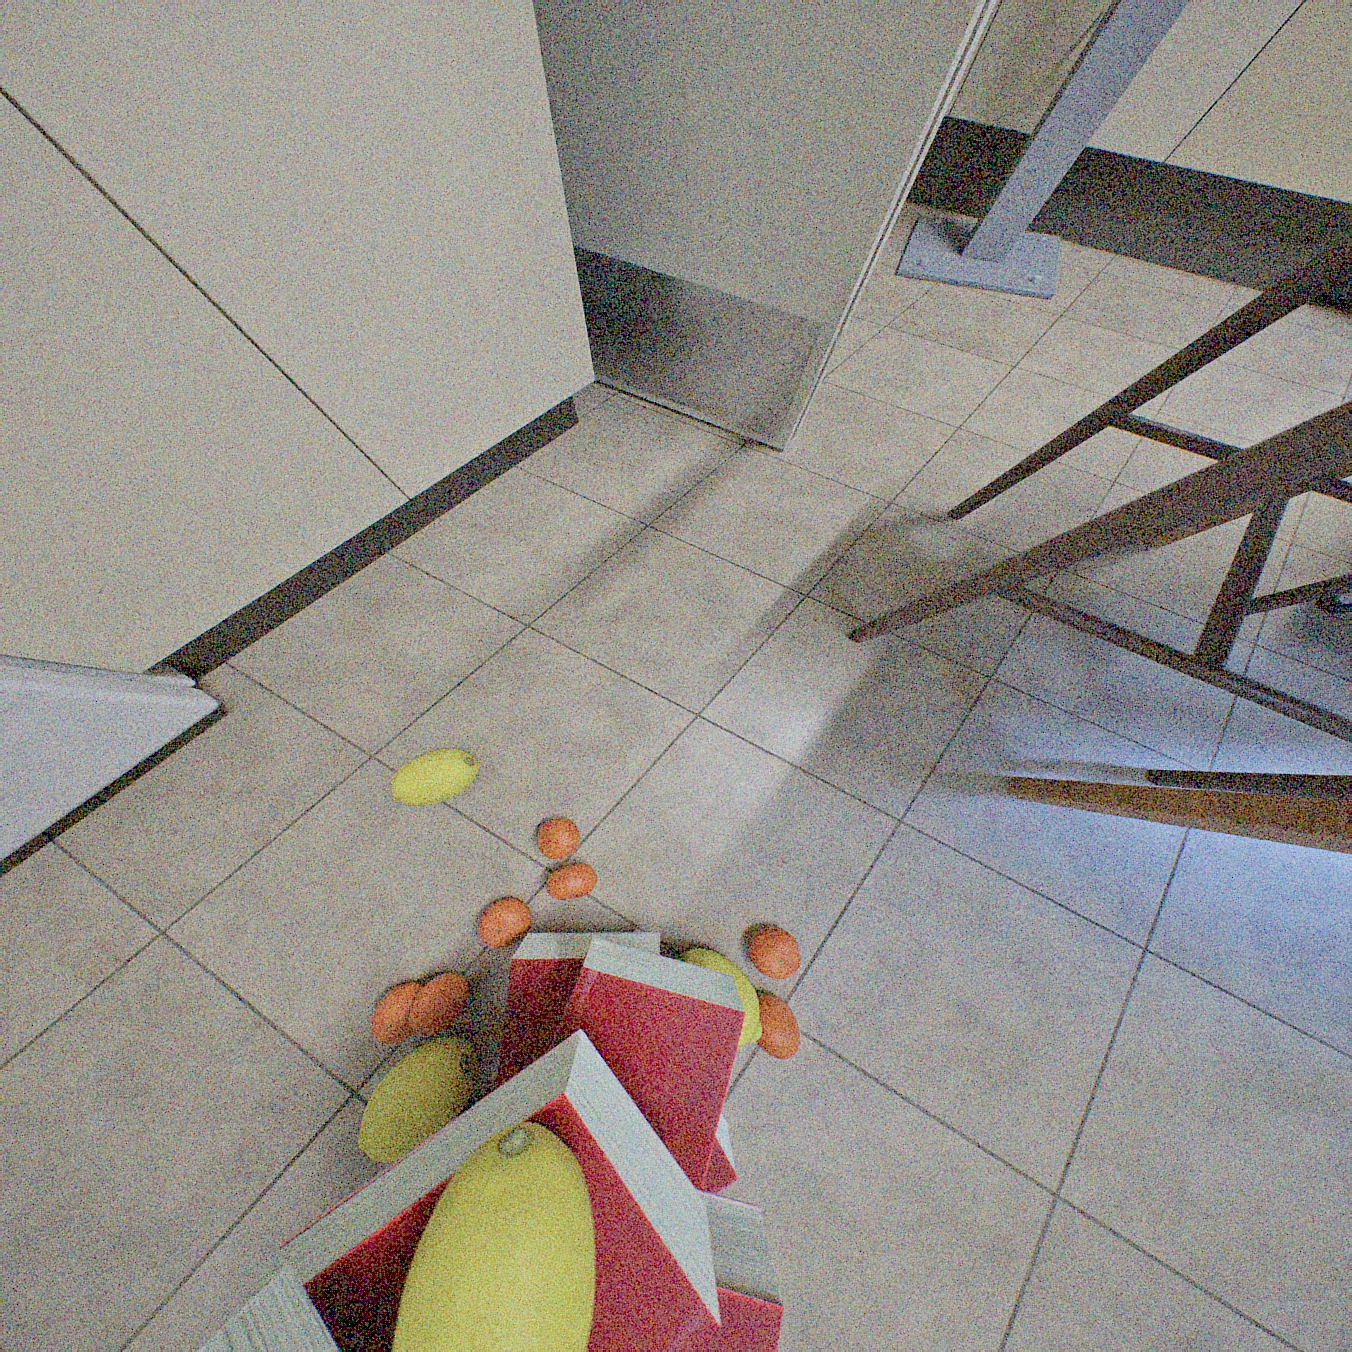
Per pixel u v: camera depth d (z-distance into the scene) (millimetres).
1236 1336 308
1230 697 511
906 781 463
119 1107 346
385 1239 173
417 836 432
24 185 199
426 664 508
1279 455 179
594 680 504
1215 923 414
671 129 382
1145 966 399
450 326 386
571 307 468
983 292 861
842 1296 312
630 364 647
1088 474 658
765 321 493
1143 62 626
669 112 372
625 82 368
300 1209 324
